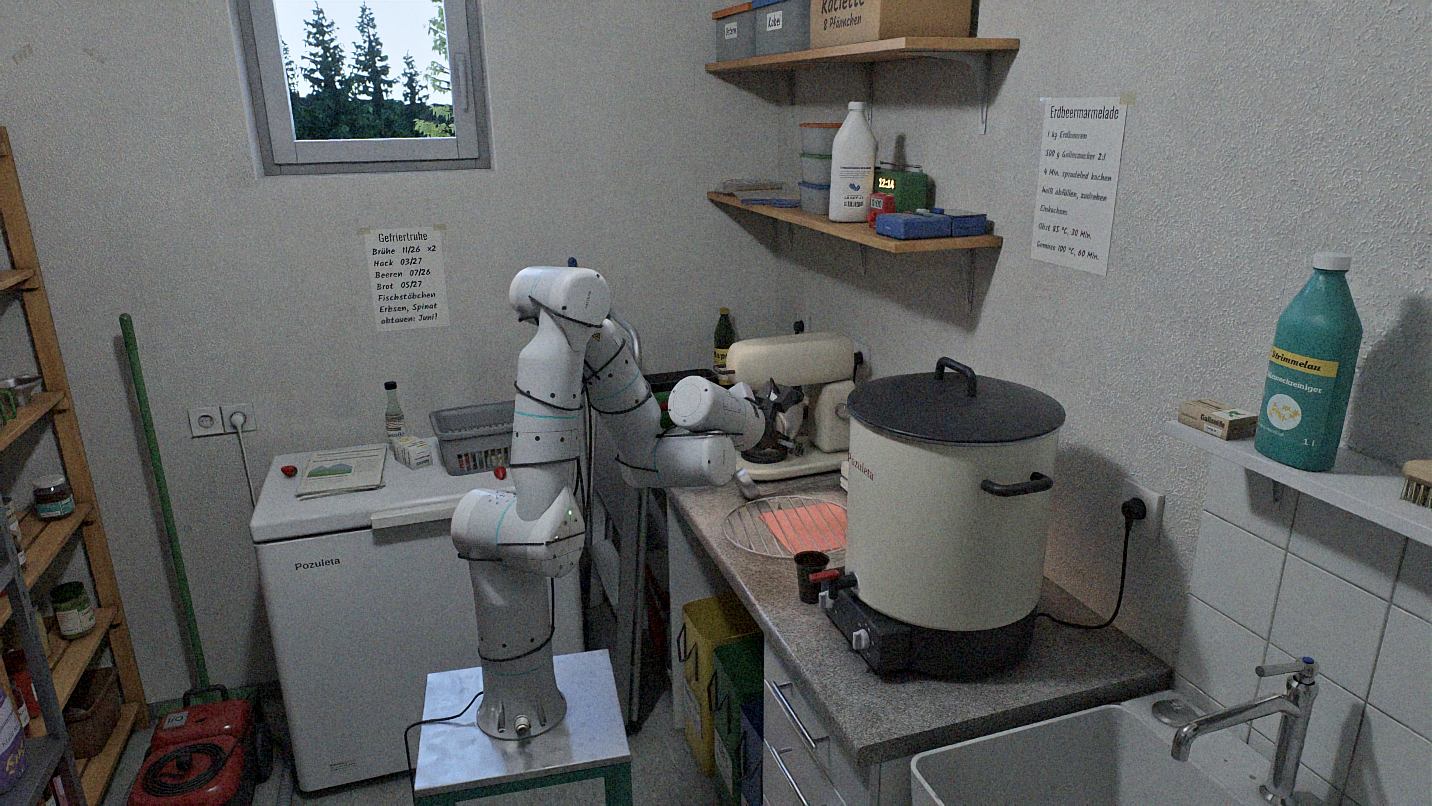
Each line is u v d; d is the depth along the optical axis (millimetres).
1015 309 1846
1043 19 1674
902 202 2036
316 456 2545
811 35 2082
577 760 1508
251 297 2550
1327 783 1289
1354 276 1172
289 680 2336
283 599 2270
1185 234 1420
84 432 2513
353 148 2639
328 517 2242
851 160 2037
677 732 2724
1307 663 1209
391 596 2359
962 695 1478
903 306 2272
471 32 2667
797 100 2737
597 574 2960
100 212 2374
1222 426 1238
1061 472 1765
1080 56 1594
